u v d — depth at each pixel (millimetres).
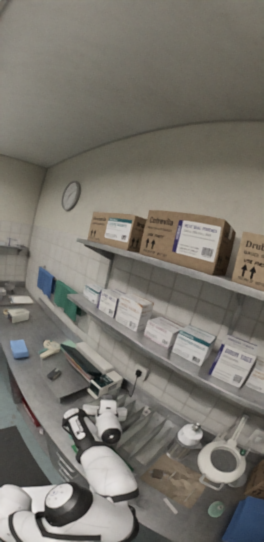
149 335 818
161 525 227
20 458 806
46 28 216
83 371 1042
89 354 1192
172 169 977
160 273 1018
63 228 1740
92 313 954
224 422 705
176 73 500
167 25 235
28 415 1223
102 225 963
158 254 736
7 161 1783
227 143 757
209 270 602
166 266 682
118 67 509
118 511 144
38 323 1666
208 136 822
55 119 1013
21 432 1082
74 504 122
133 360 1119
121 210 1227
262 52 218
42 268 1848
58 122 1059
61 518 90
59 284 1553
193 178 895
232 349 558
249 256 514
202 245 620
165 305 990
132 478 230
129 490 198
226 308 781
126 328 869
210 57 351
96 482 211
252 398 461
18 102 740
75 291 1419
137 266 1122
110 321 904
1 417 1132
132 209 1164
